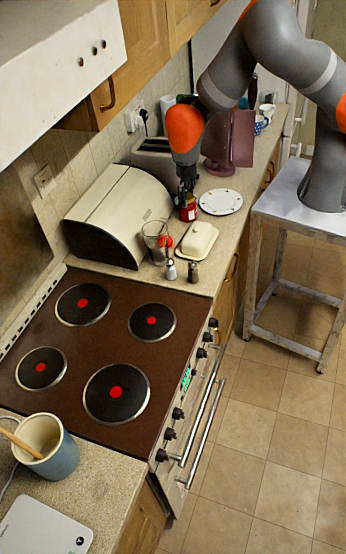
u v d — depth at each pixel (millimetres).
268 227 2850
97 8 666
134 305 1318
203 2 1413
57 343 1248
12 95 536
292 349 2042
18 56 531
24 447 893
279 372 2091
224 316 1785
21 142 572
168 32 1202
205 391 1260
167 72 1996
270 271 2568
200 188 1706
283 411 1949
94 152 1538
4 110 529
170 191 1664
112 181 1480
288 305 2374
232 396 2029
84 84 680
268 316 2336
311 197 1475
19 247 1251
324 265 2556
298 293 2426
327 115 1265
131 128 1718
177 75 2122
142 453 996
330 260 2579
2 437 1054
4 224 1168
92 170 1553
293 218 1467
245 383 2069
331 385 2012
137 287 1370
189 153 1328
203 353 1245
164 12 1147
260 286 2493
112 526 888
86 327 1278
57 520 891
